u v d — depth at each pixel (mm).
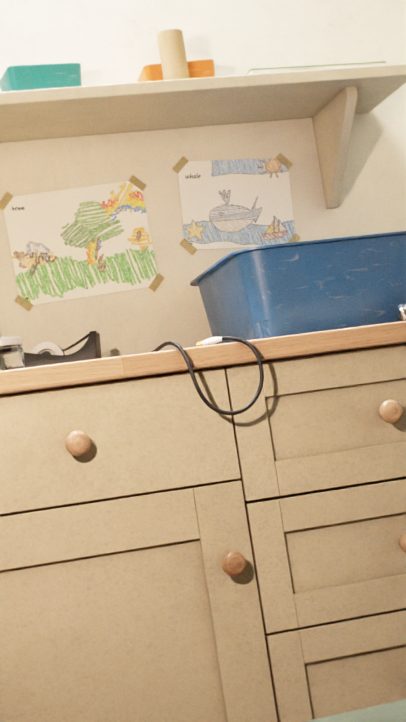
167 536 1875
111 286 2308
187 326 2335
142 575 1868
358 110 2432
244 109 2311
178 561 1883
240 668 1879
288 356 1930
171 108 2238
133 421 1882
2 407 1840
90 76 2343
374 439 1975
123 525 1862
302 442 1947
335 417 1964
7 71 2155
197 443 1901
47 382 1838
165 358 1883
